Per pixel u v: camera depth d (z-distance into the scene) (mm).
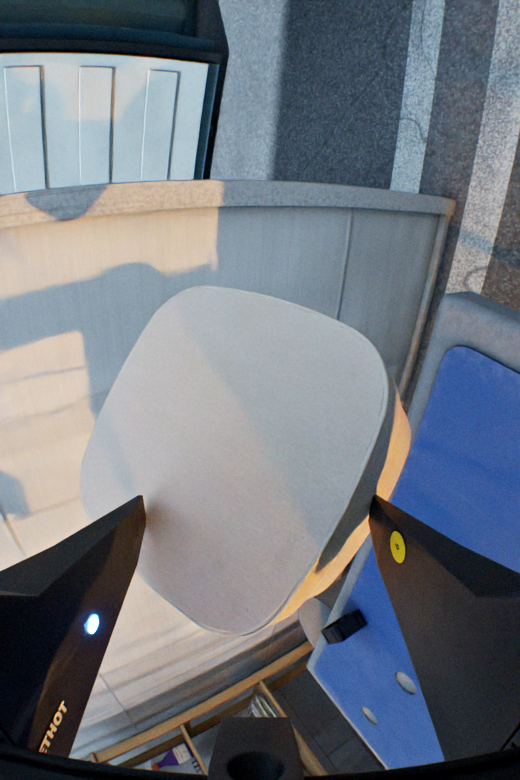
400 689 380
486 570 72
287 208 664
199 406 126
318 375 108
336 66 1011
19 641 60
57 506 717
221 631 101
